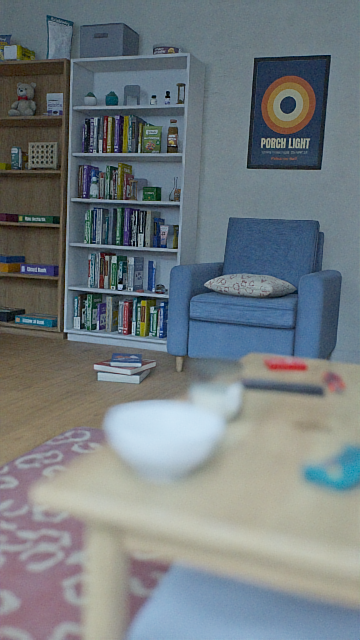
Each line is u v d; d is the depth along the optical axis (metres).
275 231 3.691
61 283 4.189
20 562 1.413
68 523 1.611
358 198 3.777
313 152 3.825
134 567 1.417
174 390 3.054
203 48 4.003
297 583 0.720
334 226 3.843
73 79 4.020
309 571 0.714
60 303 4.201
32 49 4.422
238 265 3.732
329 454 0.935
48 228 4.499
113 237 4.131
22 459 2.039
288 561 0.661
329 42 3.738
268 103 3.886
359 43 3.682
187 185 3.894
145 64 3.975
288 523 0.701
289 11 3.798
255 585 1.020
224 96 3.990
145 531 0.781
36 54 4.415
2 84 4.501
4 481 1.855
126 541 0.792
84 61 3.978
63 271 4.199
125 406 2.731
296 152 3.859
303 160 3.850
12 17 4.449
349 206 3.800
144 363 3.284
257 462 0.886
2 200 4.607
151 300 4.138
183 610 0.914
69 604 1.265
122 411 0.868
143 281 4.289
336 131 3.779
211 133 4.045
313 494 0.785
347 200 3.801
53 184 4.447
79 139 4.158
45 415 2.542
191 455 0.774
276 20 3.829
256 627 0.910
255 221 3.747
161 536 0.774
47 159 4.237
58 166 4.207
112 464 0.851
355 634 0.916
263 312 3.196
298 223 3.667
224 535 0.682
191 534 0.695
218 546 0.749
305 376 1.463
